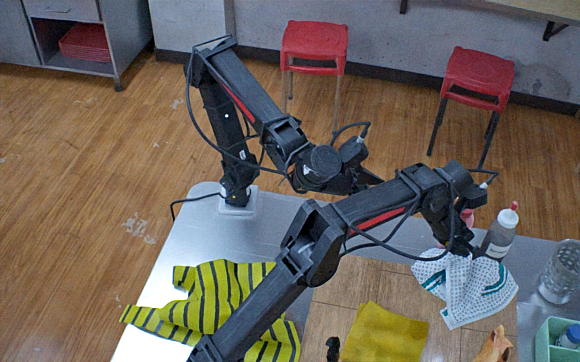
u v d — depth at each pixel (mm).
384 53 2867
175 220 1294
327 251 799
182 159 2509
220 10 2754
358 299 1146
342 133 2655
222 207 1304
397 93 2898
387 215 879
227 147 1176
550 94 2760
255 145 2584
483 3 2110
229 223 1290
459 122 2737
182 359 1040
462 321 1103
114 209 2285
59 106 2788
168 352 1050
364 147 998
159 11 2847
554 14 2054
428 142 2621
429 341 1075
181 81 2946
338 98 2478
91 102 2811
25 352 1793
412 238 1266
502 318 1110
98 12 2464
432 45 2755
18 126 2671
